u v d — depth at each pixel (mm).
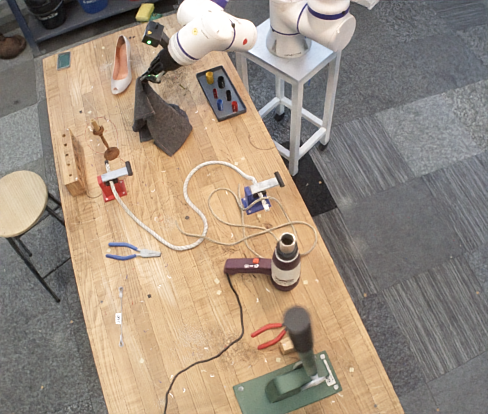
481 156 2523
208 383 1187
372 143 2600
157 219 1435
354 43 3013
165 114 1471
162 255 1375
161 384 1191
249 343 1235
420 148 2568
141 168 1532
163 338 1253
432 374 1967
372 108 2726
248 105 1638
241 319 1263
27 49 3218
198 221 1424
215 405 1158
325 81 2849
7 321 2194
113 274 1353
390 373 1987
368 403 1136
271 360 1209
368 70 2883
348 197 2439
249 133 1576
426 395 1923
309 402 1136
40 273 2319
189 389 1181
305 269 1330
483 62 2897
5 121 2866
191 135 1586
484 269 2193
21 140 2772
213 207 1445
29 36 2994
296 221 1393
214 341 1243
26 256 2115
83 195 1494
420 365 1992
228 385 1182
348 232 2341
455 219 2339
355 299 2169
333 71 2034
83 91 1729
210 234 1401
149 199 1472
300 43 1837
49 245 2397
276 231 1393
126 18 3289
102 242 1407
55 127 1649
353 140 2616
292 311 505
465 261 2222
